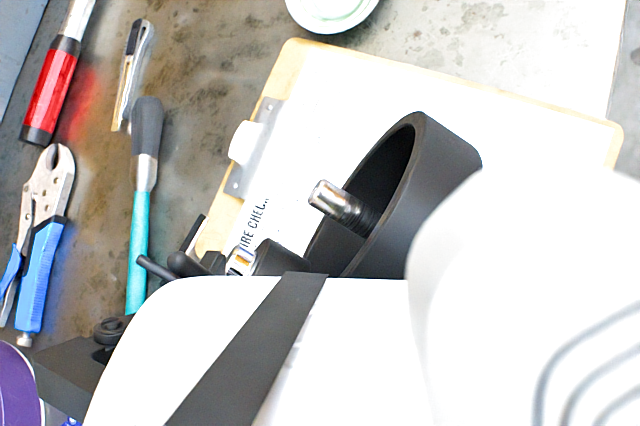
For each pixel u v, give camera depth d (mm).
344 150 551
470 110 515
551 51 503
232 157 578
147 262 265
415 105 535
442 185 226
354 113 556
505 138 499
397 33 561
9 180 717
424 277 55
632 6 1362
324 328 143
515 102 502
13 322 667
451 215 57
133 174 607
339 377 123
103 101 683
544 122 489
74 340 182
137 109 617
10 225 700
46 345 641
